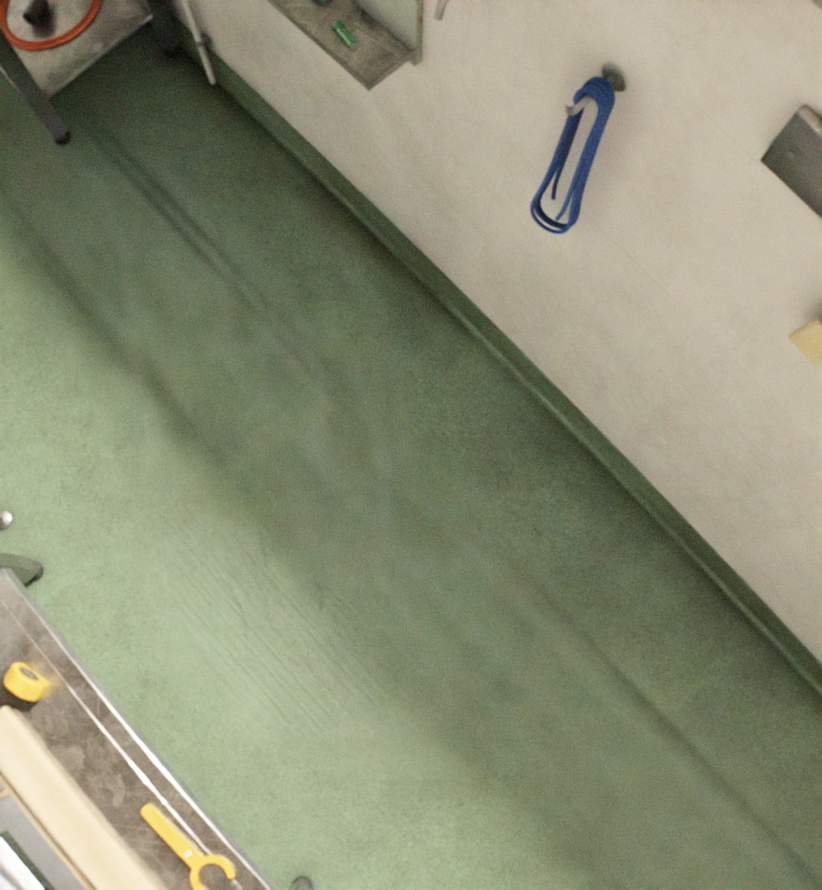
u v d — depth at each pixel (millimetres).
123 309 1731
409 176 1413
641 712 1570
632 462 1564
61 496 1646
